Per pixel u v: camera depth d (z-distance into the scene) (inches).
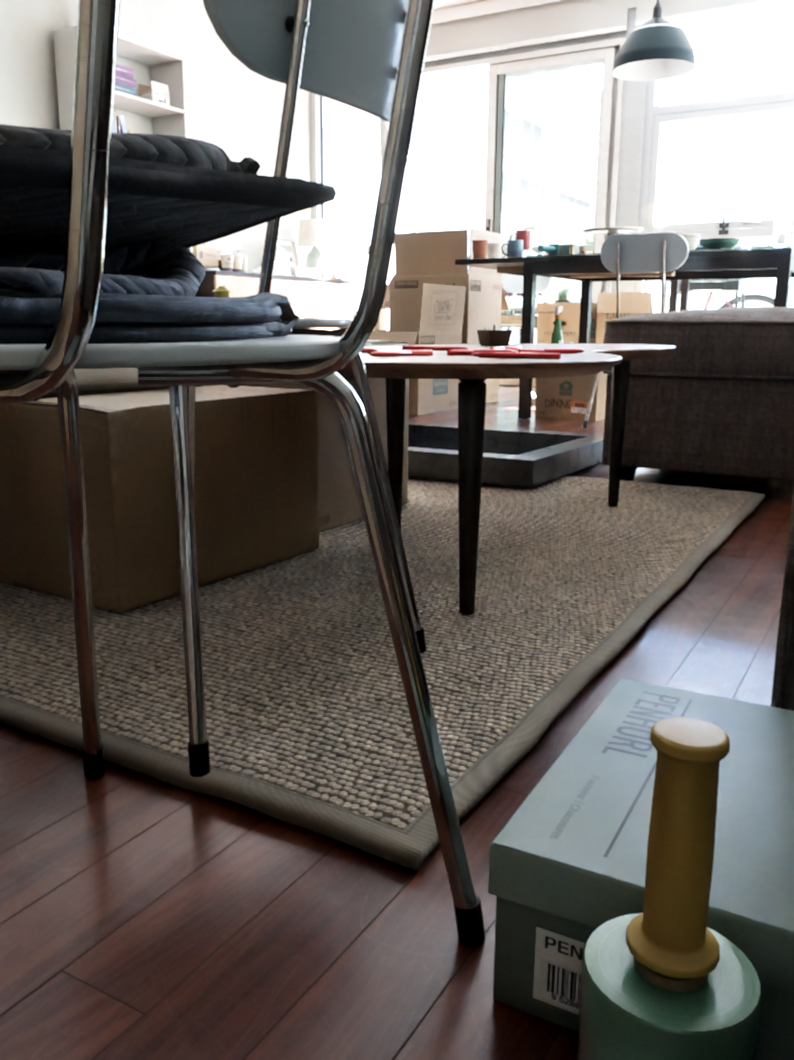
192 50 232.74
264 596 59.30
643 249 146.70
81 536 32.02
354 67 36.18
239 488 62.94
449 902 28.88
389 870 30.55
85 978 25.47
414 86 17.86
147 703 42.56
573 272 163.51
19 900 28.88
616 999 17.91
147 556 56.72
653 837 18.00
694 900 17.79
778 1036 20.89
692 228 228.45
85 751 36.24
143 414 55.03
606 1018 18.02
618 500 91.82
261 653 49.12
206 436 59.67
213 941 27.02
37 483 57.73
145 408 55.11
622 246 148.44
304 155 278.11
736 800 25.67
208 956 26.38
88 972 25.71
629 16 225.81
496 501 91.15
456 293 185.70
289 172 272.76
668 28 159.67
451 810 25.91
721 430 97.62
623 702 32.26
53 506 57.22
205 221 22.62
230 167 23.35
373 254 18.92
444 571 65.45
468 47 246.48
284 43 33.18
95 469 54.23
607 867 22.48
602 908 22.27
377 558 24.10
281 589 60.86
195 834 32.64
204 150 21.91
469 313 193.37
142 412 54.95
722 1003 17.82
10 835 32.52
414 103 18.02
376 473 23.62
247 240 259.82
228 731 39.69
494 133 249.04
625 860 22.78
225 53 243.25
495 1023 23.91
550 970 23.55
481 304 198.26
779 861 22.77
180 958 26.29
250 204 20.76
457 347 66.99
